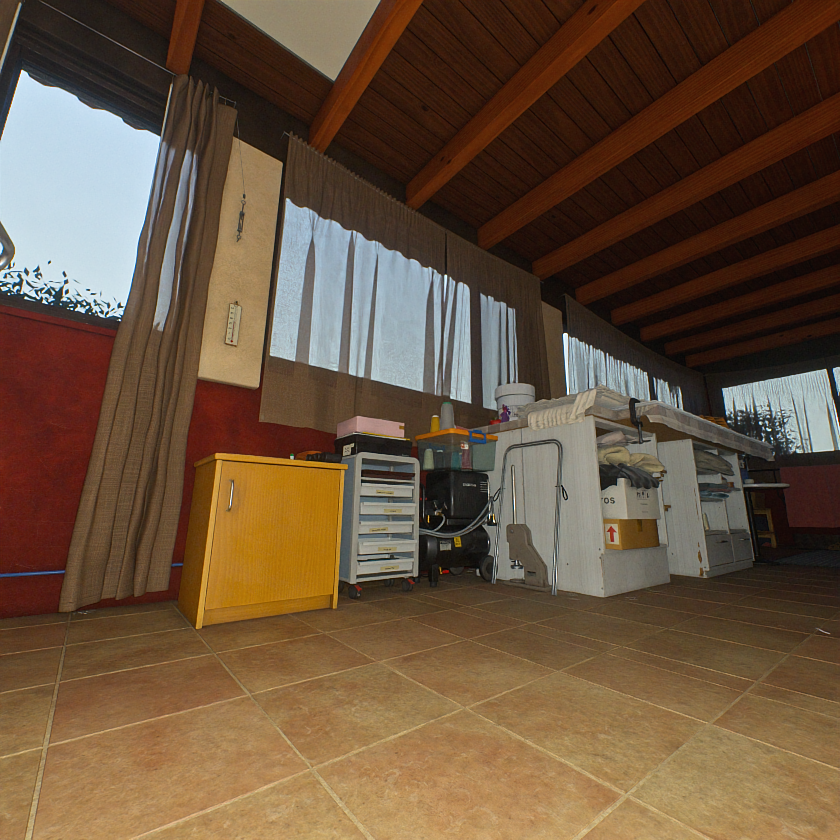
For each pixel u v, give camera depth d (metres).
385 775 0.574
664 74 2.144
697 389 5.822
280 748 0.636
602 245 3.256
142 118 1.973
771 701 0.815
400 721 0.722
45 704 0.769
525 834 0.471
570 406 1.985
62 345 1.574
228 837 0.462
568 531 1.991
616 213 3.140
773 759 0.621
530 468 2.222
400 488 1.965
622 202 3.028
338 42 2.041
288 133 2.354
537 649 1.110
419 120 2.412
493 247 3.430
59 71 1.787
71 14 1.766
